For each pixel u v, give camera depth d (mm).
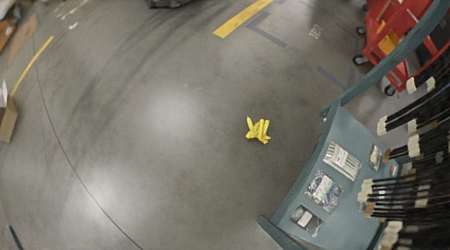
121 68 763
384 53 615
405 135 680
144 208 532
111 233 470
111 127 645
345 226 385
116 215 506
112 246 444
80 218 469
